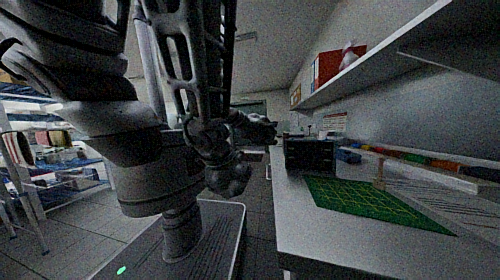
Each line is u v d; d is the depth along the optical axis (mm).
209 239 507
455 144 292
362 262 112
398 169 324
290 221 163
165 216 425
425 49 236
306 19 829
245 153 2767
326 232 144
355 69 347
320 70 571
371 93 519
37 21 122
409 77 380
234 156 243
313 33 960
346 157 389
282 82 2038
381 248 124
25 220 877
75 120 207
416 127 367
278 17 806
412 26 198
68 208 998
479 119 257
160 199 319
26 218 898
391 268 107
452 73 292
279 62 1385
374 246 126
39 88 182
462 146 281
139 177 296
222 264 413
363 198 204
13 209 790
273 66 1473
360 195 212
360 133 591
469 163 263
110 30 162
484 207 174
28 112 892
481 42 216
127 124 248
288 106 2443
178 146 343
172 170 334
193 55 93
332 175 302
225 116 192
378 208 179
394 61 308
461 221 152
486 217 157
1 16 122
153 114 308
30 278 523
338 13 724
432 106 330
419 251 120
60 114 201
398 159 355
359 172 314
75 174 1100
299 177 297
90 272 537
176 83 117
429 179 263
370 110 528
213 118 162
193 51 91
